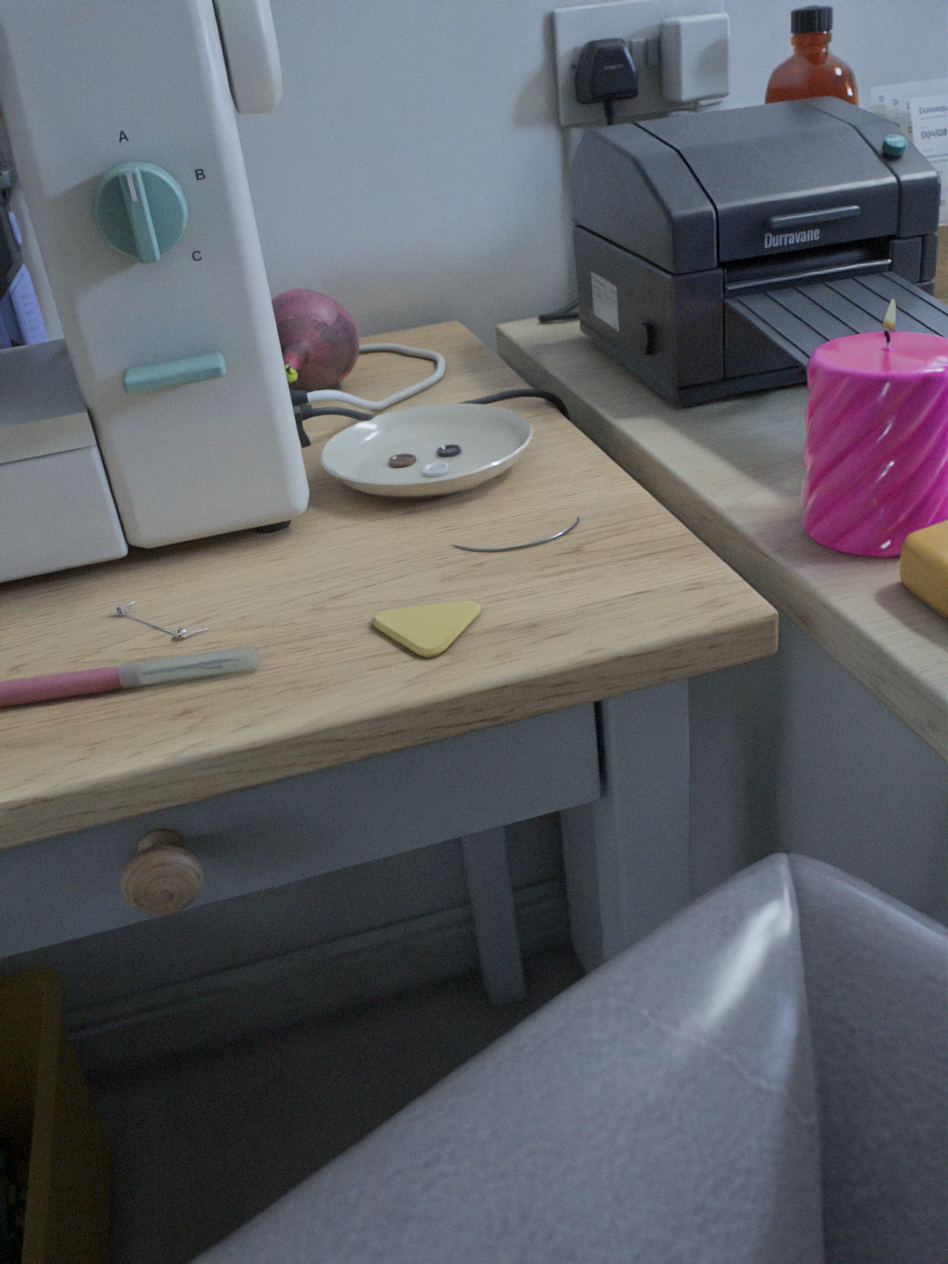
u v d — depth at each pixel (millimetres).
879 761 512
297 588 551
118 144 492
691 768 765
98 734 458
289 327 773
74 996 1196
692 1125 320
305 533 606
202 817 498
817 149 708
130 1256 1051
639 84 910
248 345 547
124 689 486
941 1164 303
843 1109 330
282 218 891
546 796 545
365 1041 1245
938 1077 317
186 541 614
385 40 850
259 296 540
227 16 523
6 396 584
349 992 1279
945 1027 326
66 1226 924
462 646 486
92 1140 1074
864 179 689
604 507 592
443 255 939
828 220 689
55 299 524
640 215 709
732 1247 305
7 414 556
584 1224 297
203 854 507
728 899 376
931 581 479
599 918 1139
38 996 1057
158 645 517
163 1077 1231
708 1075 330
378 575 553
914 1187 304
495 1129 311
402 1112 322
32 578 596
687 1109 323
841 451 518
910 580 495
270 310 550
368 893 1238
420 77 869
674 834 569
